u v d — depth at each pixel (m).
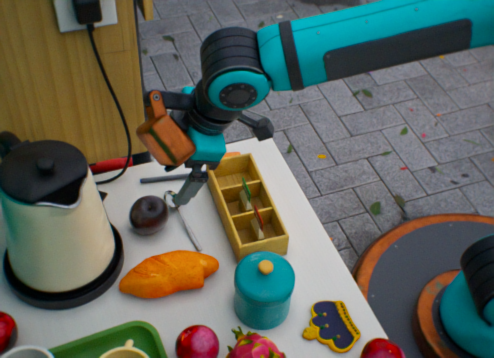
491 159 2.401
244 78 0.834
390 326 1.430
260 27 2.870
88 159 1.230
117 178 1.248
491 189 2.310
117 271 1.092
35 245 0.978
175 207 1.201
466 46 0.839
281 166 1.286
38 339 1.029
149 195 1.142
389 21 0.815
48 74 1.074
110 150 1.234
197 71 2.661
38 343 1.024
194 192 0.989
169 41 2.778
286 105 2.552
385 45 0.823
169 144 0.872
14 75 1.055
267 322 1.035
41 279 1.026
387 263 1.537
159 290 1.056
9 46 1.018
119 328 1.020
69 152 0.979
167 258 1.069
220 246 1.154
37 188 0.932
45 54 1.047
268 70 0.837
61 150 0.980
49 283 1.031
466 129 2.502
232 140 2.418
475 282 1.255
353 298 1.098
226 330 1.049
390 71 2.711
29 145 0.987
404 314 1.451
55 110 1.128
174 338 1.037
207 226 1.182
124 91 1.149
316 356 1.027
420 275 1.519
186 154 0.883
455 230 1.609
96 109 1.156
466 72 2.721
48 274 1.017
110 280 1.079
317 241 1.171
